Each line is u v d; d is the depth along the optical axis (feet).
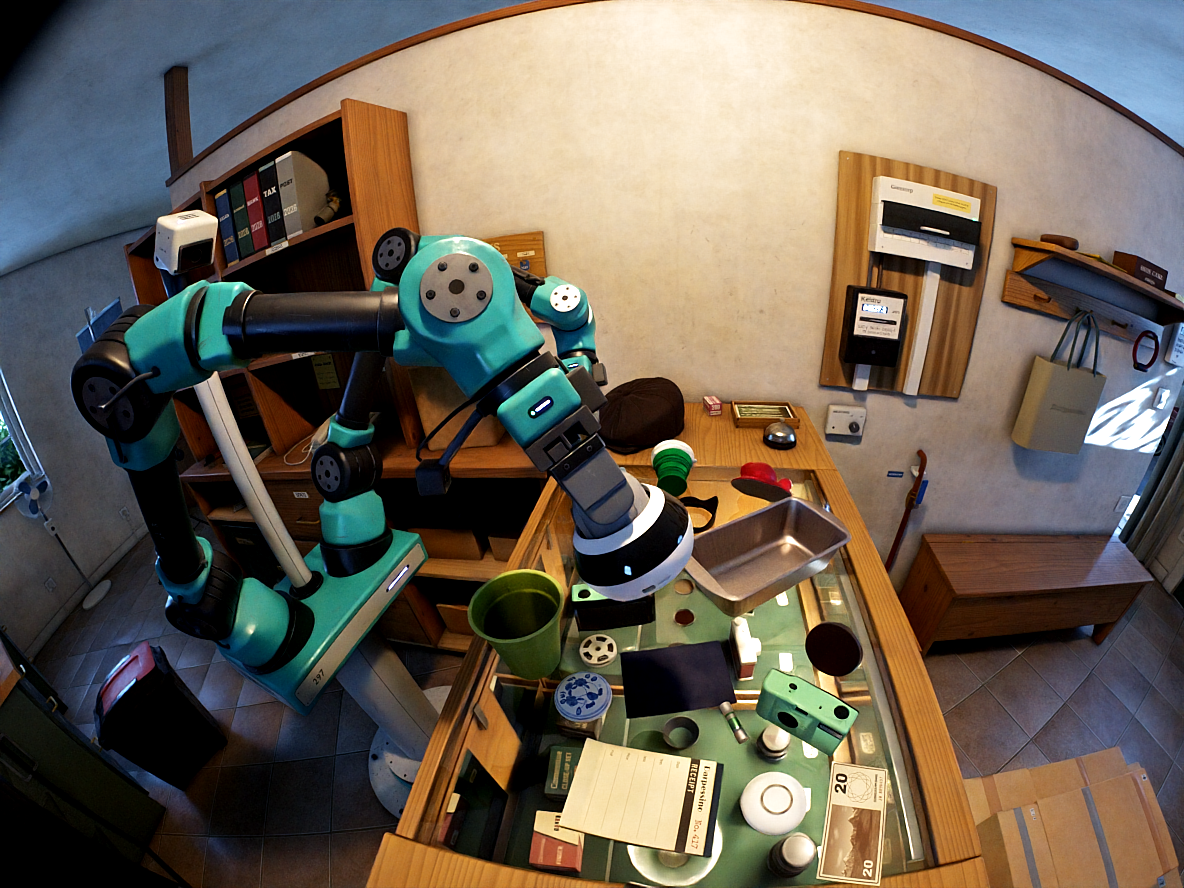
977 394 3.793
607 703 1.589
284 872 2.694
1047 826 1.620
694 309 3.687
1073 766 2.128
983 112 2.186
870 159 2.661
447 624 5.191
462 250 0.819
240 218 2.418
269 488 3.805
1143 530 5.648
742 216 3.159
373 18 2.831
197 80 2.120
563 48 2.335
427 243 2.150
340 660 2.323
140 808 2.328
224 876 2.391
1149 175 1.883
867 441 4.275
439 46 2.238
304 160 2.315
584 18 2.160
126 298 5.914
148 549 7.102
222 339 0.803
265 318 0.843
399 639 5.131
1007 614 4.244
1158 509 5.331
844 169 2.754
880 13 1.834
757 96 2.519
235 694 4.392
